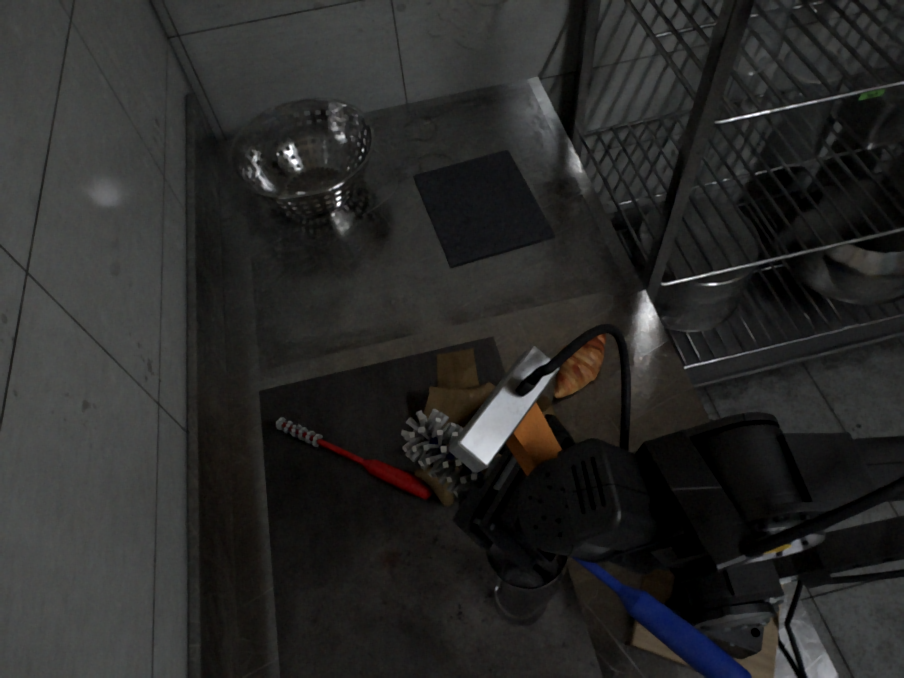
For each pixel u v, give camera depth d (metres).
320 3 1.191
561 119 1.546
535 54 1.384
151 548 0.660
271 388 0.994
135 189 0.847
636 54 1.442
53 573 0.493
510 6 1.281
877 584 1.521
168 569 0.688
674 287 1.575
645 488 0.388
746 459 0.375
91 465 0.582
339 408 0.967
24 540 0.469
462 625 0.793
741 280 1.548
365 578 0.831
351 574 0.835
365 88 1.358
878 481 0.388
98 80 0.807
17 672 0.431
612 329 0.446
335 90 1.346
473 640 0.783
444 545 0.847
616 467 0.373
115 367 0.674
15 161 0.574
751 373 1.827
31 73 0.640
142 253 0.820
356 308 1.067
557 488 0.394
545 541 0.388
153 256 0.856
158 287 0.848
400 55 1.314
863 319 1.910
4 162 0.556
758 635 0.699
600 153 1.667
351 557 0.847
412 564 0.837
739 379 1.835
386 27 1.258
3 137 0.563
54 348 0.567
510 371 0.435
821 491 0.364
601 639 0.775
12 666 0.428
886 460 0.397
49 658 0.466
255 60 1.253
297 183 1.238
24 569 0.461
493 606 0.802
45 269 0.582
